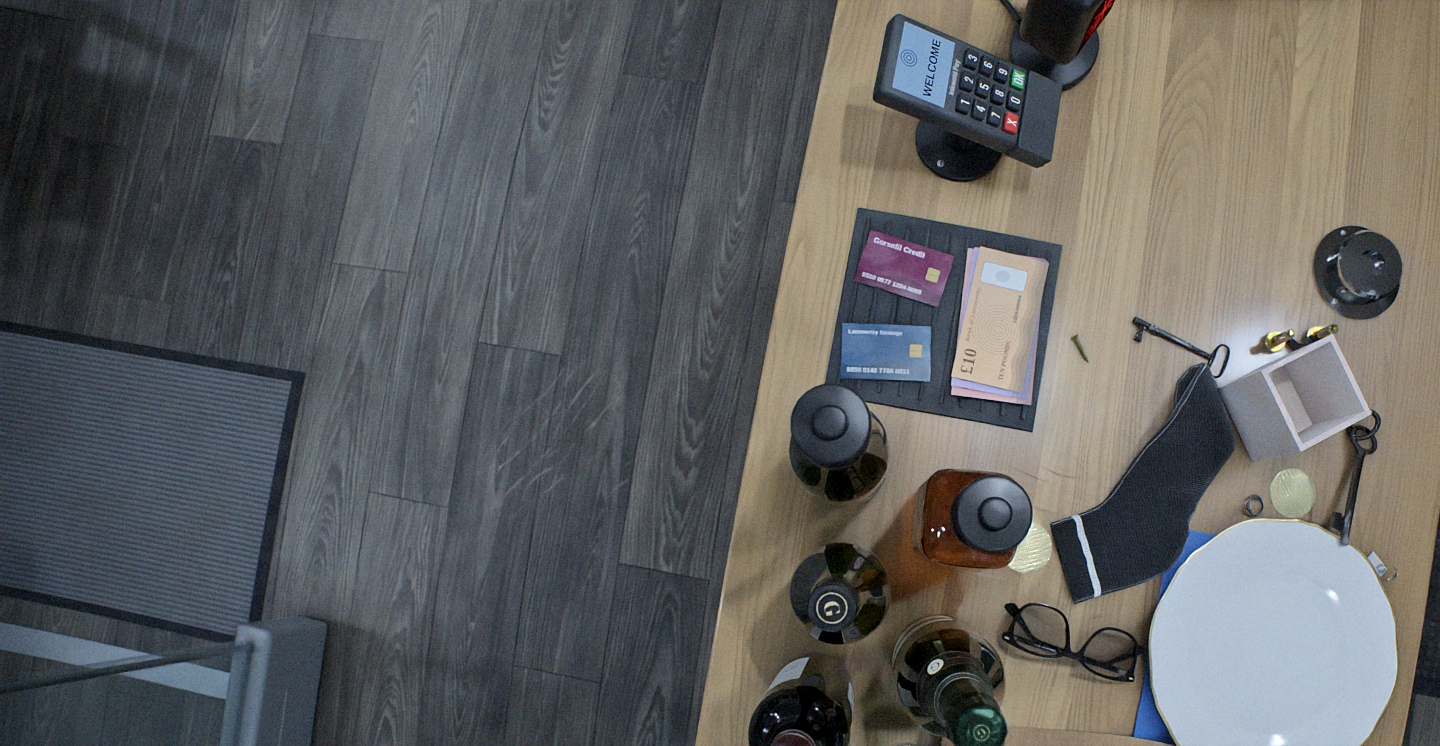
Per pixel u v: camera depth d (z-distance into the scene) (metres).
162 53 1.789
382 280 1.769
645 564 1.748
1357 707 0.807
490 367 1.762
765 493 0.833
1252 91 0.848
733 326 1.766
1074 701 0.826
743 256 1.771
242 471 1.748
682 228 1.773
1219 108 0.847
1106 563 0.822
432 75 1.786
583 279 1.769
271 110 1.784
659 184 1.776
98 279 1.770
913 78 0.711
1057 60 0.787
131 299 1.768
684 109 1.782
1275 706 0.815
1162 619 0.806
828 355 0.837
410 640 1.742
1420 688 1.736
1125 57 0.849
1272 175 0.845
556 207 1.775
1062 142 0.845
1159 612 0.805
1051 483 0.833
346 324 1.766
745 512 0.832
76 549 1.741
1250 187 0.844
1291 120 0.847
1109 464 0.834
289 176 1.778
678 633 1.744
